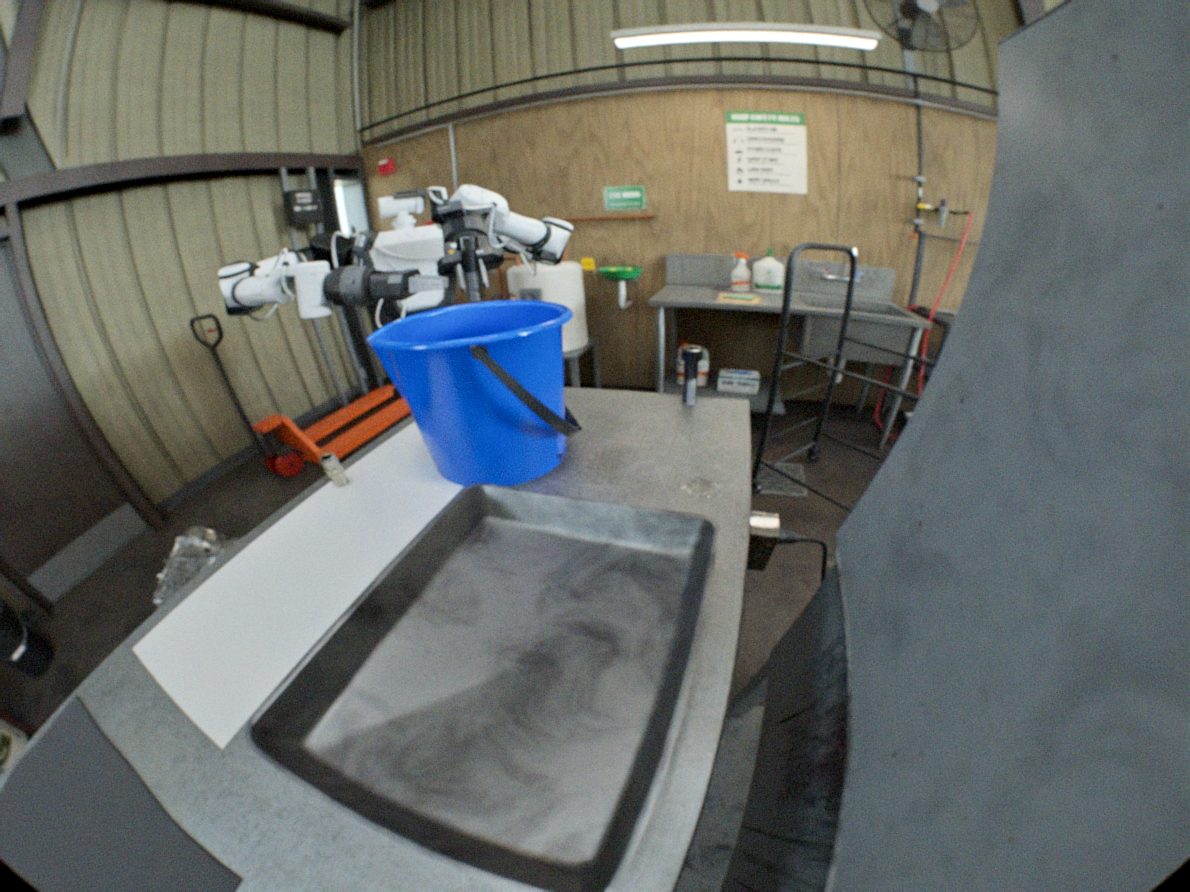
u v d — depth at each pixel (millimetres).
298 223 2067
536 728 250
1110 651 56
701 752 222
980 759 80
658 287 2516
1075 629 79
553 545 461
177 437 1778
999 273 181
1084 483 104
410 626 348
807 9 1200
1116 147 56
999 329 185
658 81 1693
